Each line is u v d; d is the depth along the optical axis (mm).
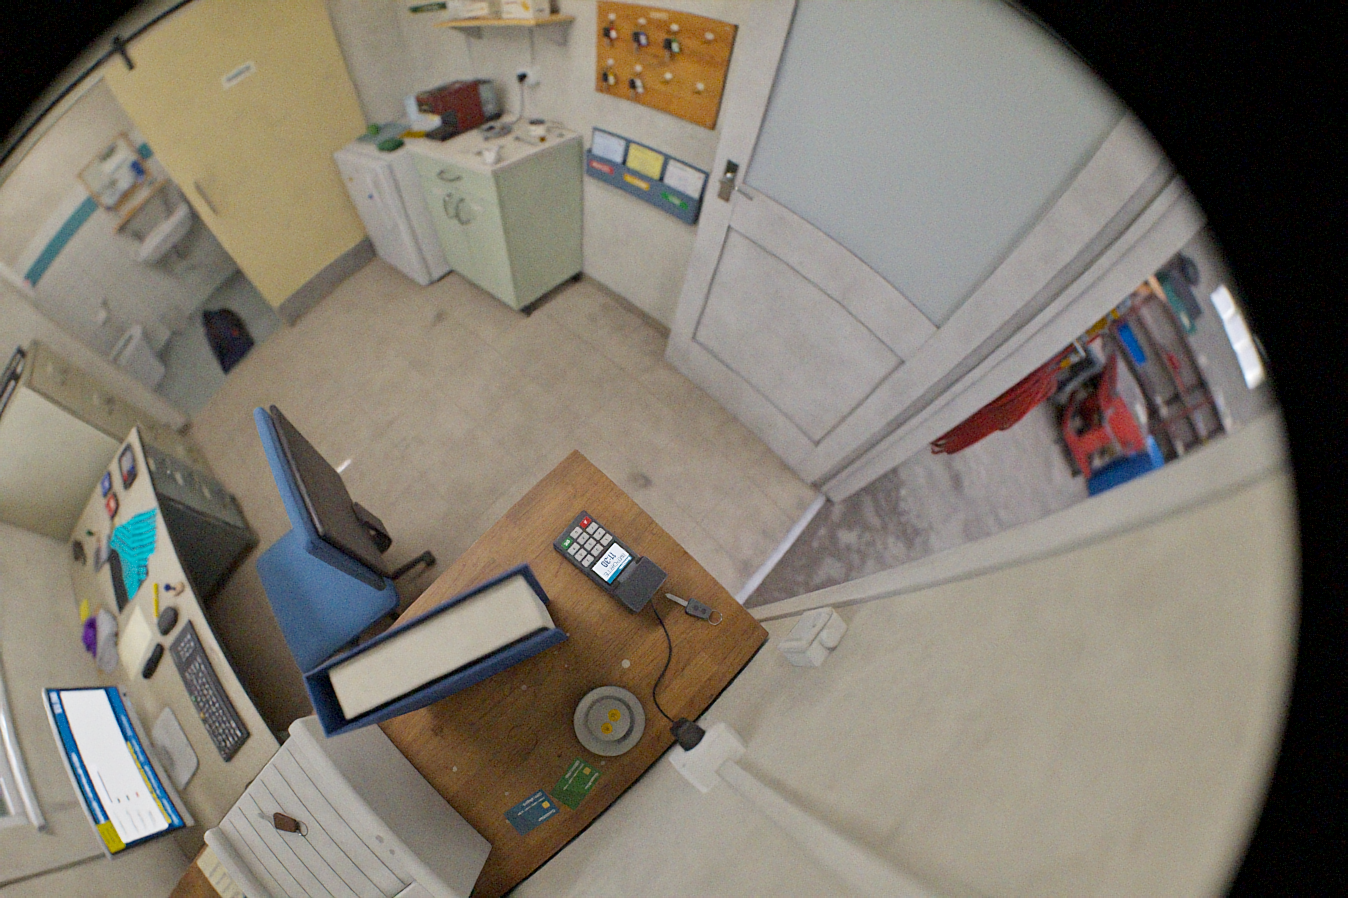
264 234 1345
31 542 748
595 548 714
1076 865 67
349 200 1552
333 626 1178
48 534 858
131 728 719
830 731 358
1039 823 104
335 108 994
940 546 1694
